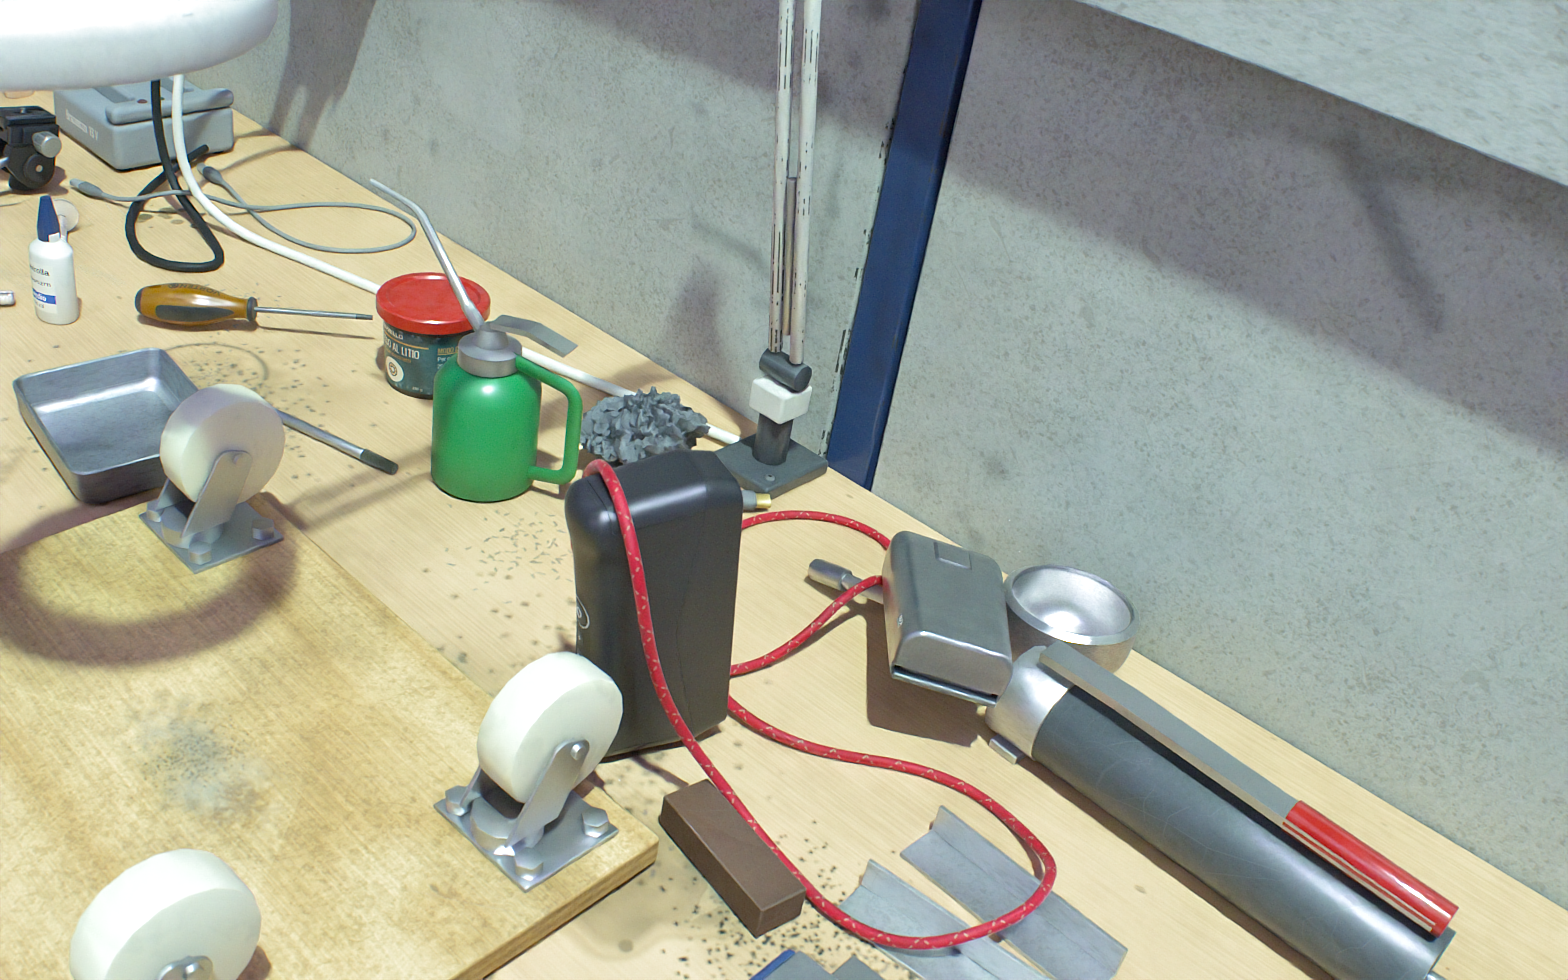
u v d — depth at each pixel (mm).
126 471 834
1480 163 681
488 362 878
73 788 620
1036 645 831
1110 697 750
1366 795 826
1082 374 877
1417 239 715
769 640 853
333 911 595
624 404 959
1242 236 779
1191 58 764
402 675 733
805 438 1051
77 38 407
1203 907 725
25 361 959
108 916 473
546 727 616
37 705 659
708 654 723
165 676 695
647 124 1056
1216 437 830
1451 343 720
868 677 840
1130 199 817
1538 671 742
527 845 642
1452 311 714
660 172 1063
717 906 669
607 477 654
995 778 784
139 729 661
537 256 1191
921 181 907
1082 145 826
